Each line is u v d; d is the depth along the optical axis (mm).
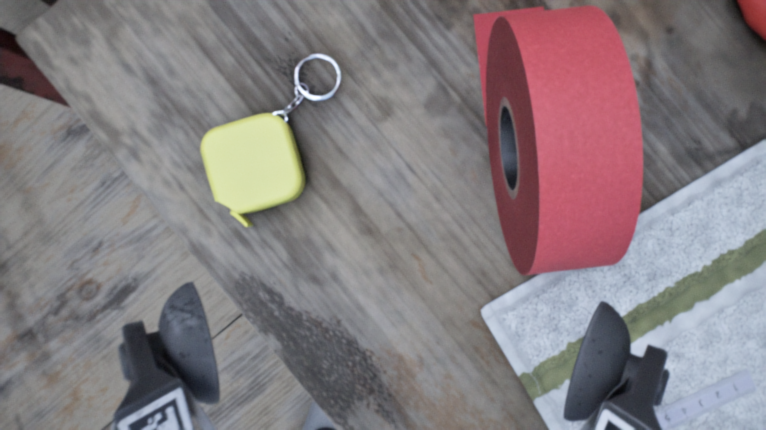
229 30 345
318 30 344
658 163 344
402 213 345
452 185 345
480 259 345
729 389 340
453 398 346
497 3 344
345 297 345
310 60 345
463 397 346
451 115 344
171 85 345
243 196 327
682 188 343
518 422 345
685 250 340
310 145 345
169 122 345
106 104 346
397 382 346
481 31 343
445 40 344
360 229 345
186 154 345
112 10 345
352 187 345
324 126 345
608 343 189
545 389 342
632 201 237
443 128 344
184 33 345
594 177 232
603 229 244
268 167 327
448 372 345
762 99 343
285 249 346
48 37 345
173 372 187
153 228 1068
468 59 344
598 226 243
